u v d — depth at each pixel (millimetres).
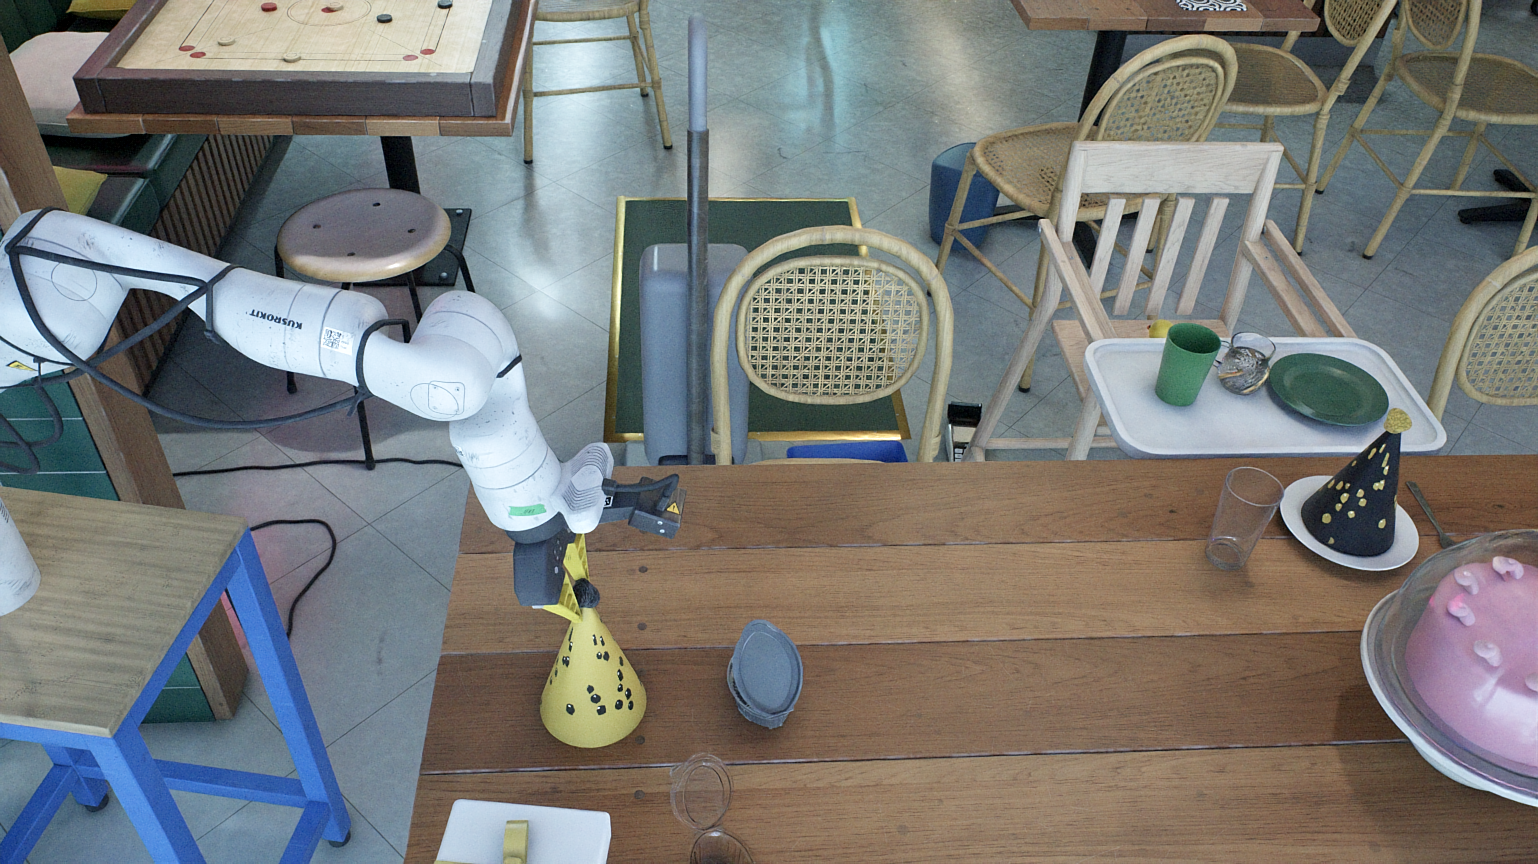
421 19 2448
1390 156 3919
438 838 1140
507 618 1345
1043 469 1573
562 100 3959
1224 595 1419
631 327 3020
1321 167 3840
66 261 881
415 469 2602
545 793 1181
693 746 1229
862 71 4231
